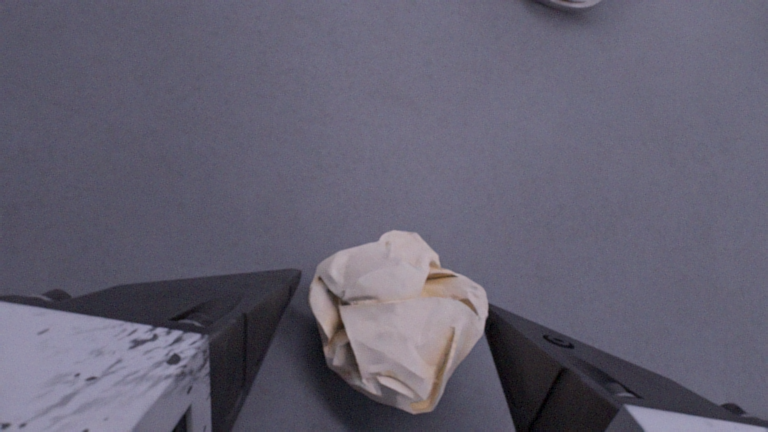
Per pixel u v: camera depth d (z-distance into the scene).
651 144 0.206
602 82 0.210
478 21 0.196
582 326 0.160
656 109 0.216
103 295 0.058
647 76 0.223
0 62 0.127
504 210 0.166
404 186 0.156
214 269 0.127
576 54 0.211
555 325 0.157
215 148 0.139
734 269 0.196
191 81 0.144
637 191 0.193
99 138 0.129
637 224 0.186
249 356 0.071
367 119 0.160
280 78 0.154
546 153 0.183
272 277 0.095
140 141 0.132
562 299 0.161
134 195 0.126
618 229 0.182
